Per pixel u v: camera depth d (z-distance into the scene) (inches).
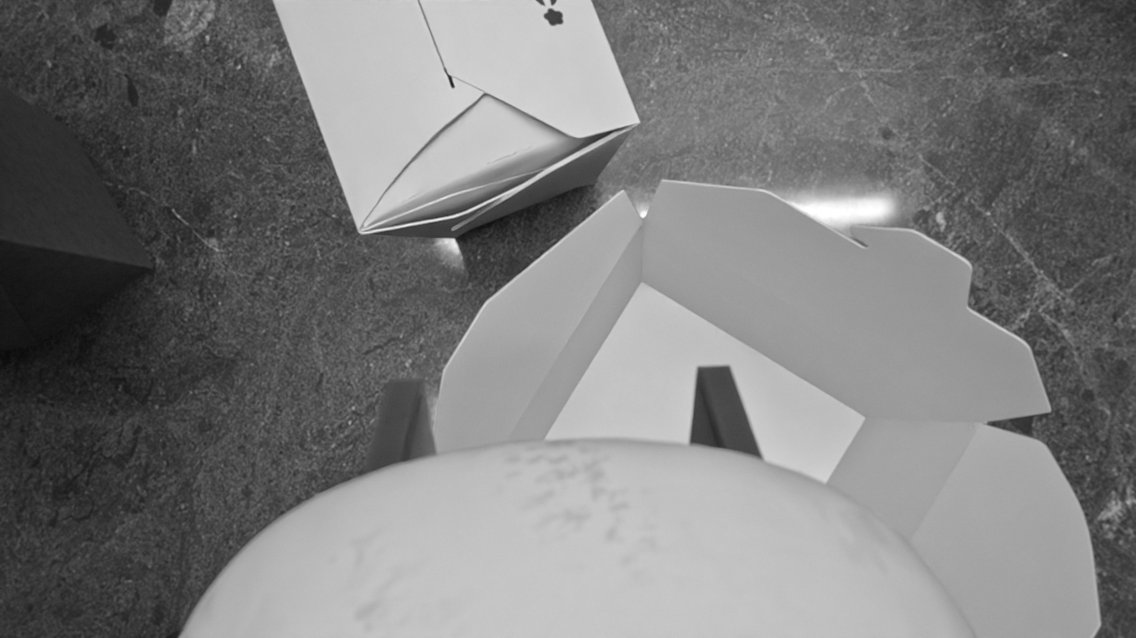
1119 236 11.40
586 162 9.07
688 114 11.88
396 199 7.75
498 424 8.75
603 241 8.57
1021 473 8.02
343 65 7.72
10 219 8.94
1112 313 11.34
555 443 2.38
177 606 11.95
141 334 12.22
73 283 10.85
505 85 7.41
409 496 2.20
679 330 11.68
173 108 12.39
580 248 8.11
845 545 2.14
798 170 11.73
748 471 2.33
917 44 11.73
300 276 12.12
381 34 7.55
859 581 2.02
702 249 9.08
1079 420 11.29
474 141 7.59
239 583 2.23
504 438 9.17
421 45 7.43
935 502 8.89
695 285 10.43
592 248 8.40
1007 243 11.49
